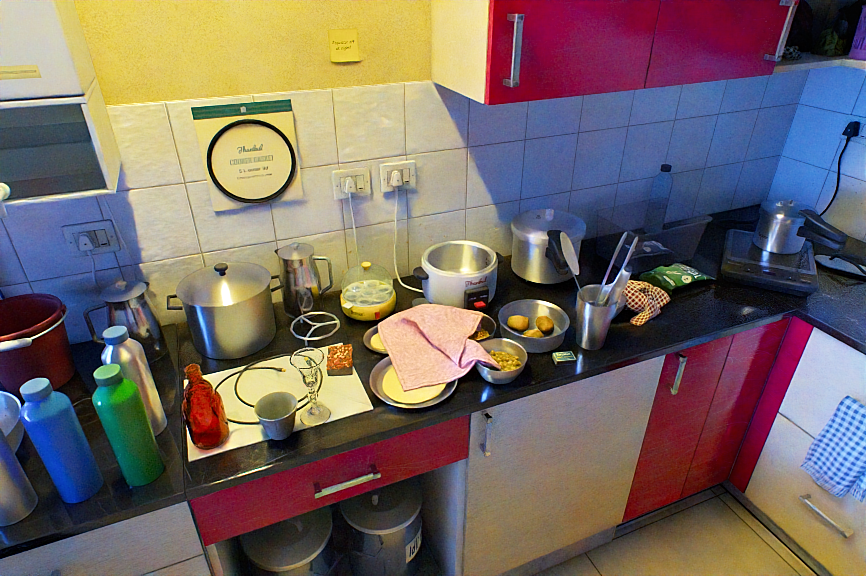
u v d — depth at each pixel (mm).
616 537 1963
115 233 1409
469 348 1372
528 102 1694
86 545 1080
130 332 1368
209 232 1505
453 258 1744
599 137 1859
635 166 1981
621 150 1922
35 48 990
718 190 2206
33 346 1261
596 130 1841
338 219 1633
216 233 1514
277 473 1184
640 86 1423
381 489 1623
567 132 1800
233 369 1404
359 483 1248
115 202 1381
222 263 1428
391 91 1515
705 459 1908
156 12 1238
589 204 1981
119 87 1276
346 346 1443
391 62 1484
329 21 1379
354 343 1502
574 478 1647
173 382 1368
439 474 1617
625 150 1929
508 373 1313
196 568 1222
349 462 1252
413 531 1639
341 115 1494
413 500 1628
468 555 1620
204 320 1378
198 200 1455
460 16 1318
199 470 1133
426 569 1772
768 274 1707
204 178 1435
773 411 1810
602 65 1351
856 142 1975
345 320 1598
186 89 1329
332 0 1360
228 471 1130
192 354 1464
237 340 1418
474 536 1586
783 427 1789
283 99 1418
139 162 1360
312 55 1401
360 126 1528
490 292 1620
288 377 1376
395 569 1663
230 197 1470
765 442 1864
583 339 1465
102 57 1238
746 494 1983
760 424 1867
